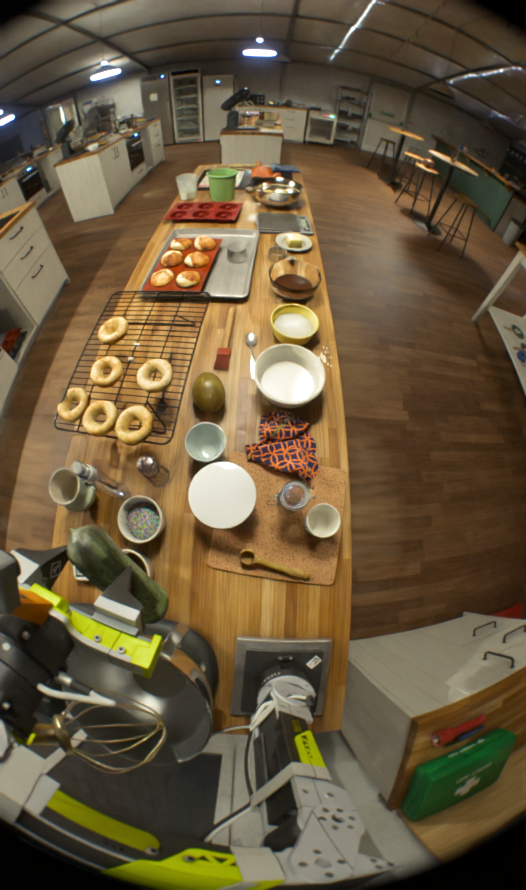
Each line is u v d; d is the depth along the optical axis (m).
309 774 0.120
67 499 0.510
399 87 2.780
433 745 0.306
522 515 1.430
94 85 2.601
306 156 3.879
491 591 1.237
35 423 1.582
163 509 0.550
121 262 2.245
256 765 0.166
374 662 0.807
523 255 1.342
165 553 0.515
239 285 0.810
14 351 1.677
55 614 0.149
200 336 0.726
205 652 0.415
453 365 1.895
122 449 0.596
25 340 1.748
